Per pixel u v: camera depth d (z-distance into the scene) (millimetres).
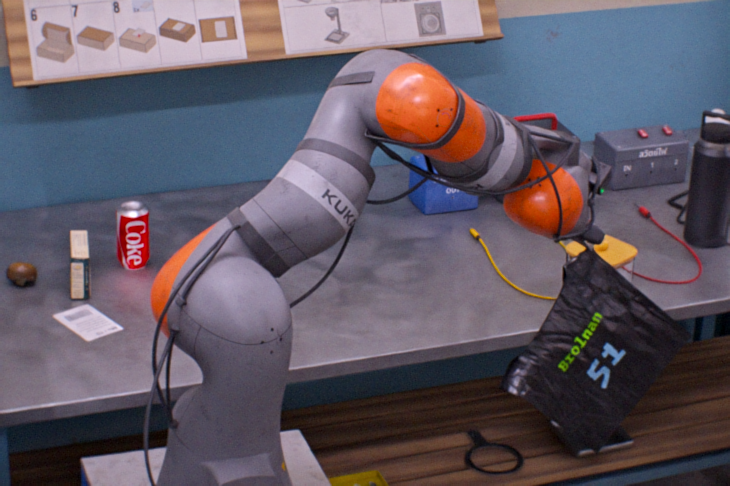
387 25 3824
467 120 2921
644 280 3683
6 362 3285
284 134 4026
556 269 3710
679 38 4305
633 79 4302
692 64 4347
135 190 3948
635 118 4347
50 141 3831
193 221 3830
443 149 2920
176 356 3336
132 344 3367
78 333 3391
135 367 3294
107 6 3634
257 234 2866
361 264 3692
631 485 4487
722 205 3786
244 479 2846
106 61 3618
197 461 2894
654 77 4322
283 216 2856
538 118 3974
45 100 3791
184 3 3687
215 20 3703
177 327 2824
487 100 4180
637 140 4066
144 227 3594
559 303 3498
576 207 3189
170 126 3919
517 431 3812
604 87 4281
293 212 2853
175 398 3254
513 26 4129
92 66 3607
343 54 3792
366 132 2949
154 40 3656
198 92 3912
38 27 3582
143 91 3865
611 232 3871
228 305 2779
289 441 3228
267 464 2890
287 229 2861
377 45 3810
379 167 4111
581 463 3713
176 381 3259
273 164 4045
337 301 3551
